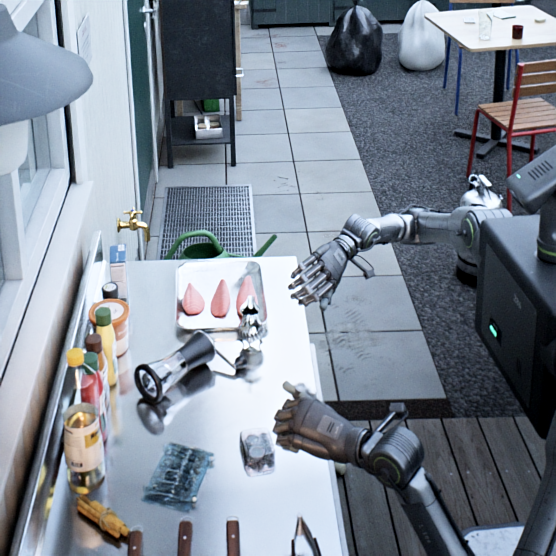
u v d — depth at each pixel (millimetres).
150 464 1784
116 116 3321
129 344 2156
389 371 3333
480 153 5029
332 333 3563
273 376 2024
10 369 1667
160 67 5595
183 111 5895
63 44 2283
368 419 3100
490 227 1921
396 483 1445
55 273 1978
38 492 1621
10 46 888
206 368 2060
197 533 1620
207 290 2355
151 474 1758
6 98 838
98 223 2840
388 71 6497
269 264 2474
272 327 2199
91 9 2802
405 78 6343
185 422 1894
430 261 4045
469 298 3760
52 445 1755
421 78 6331
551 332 1635
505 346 1847
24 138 935
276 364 2064
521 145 5111
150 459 1796
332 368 3366
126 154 3611
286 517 1647
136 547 1573
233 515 1655
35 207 2116
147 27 4648
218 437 1848
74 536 1623
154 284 2400
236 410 1923
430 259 4061
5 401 1583
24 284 1832
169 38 4847
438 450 2943
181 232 4375
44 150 2307
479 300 1989
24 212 2091
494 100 5133
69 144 2393
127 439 1852
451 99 5927
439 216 2311
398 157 5103
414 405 3159
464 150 5160
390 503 2742
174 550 1587
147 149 4491
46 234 2064
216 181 4895
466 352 3422
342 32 6377
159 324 2228
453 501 2740
